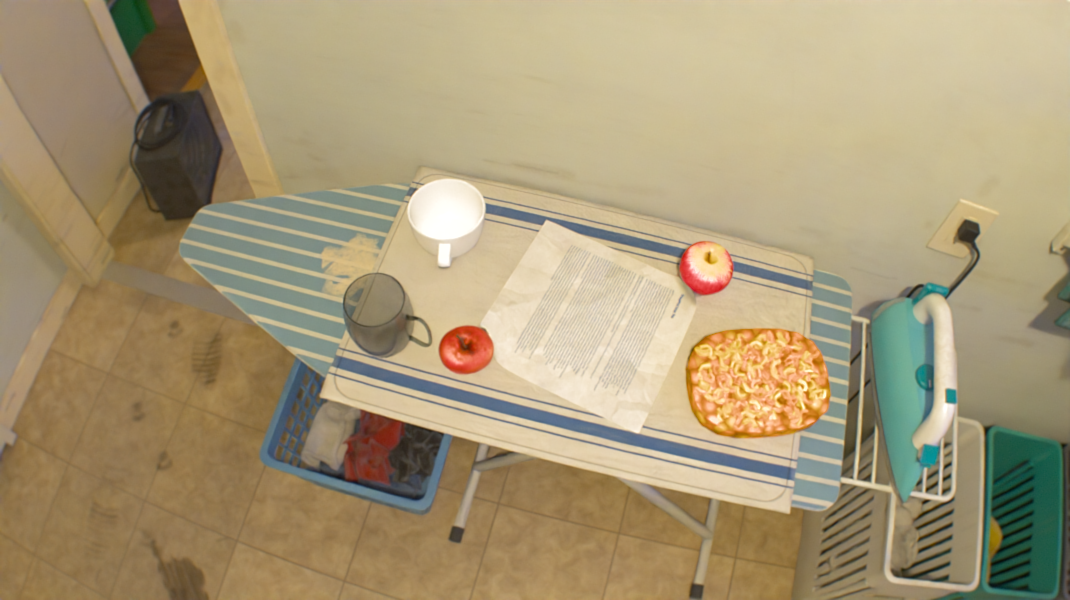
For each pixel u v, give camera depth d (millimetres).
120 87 1984
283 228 1043
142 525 1661
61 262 1915
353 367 930
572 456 876
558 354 946
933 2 621
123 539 1637
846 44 712
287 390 1588
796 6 693
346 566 1646
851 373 1300
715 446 885
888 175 857
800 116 826
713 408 881
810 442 888
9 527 1614
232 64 988
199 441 1792
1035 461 1295
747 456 877
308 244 1029
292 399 1607
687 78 831
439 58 909
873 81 741
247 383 1883
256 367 1908
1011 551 1282
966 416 1317
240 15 911
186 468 1751
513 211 1061
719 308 986
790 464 871
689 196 1015
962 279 942
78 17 1674
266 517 1698
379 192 1078
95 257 1993
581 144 985
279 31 926
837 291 1005
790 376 901
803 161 888
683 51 797
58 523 1639
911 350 897
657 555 1677
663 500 1505
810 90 786
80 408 1819
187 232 1039
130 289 2026
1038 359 1075
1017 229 845
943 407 791
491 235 1039
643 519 1723
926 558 1373
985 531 1141
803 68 762
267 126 1124
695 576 1631
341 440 1684
